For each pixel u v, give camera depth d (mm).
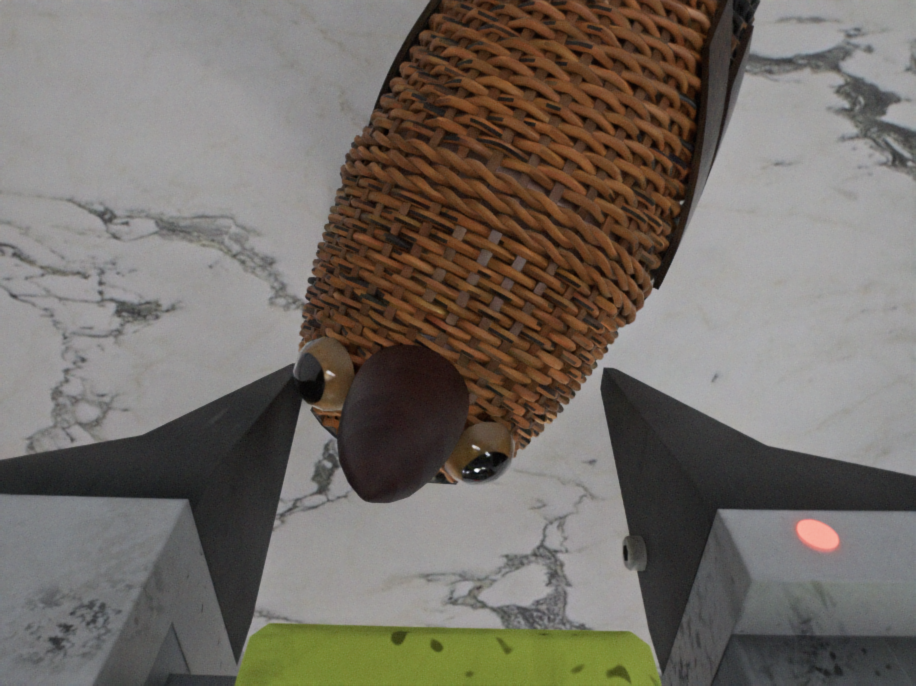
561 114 104
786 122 170
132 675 66
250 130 173
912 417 179
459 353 113
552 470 183
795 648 73
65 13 170
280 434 123
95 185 176
